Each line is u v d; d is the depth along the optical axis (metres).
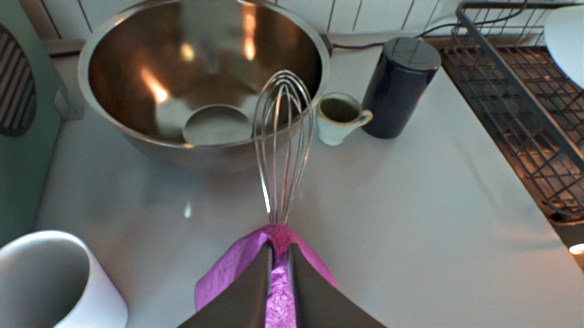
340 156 0.497
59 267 0.293
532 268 0.418
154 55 0.488
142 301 0.357
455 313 0.378
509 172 0.507
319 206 0.444
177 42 0.503
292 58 0.487
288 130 0.362
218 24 0.505
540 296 0.398
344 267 0.398
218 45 0.525
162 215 0.417
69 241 0.264
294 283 0.121
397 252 0.415
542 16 0.745
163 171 0.455
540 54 0.716
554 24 0.567
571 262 0.428
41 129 0.425
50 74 0.462
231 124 0.512
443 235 0.435
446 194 0.473
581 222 0.480
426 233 0.434
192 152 0.330
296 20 0.457
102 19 0.577
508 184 0.494
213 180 0.453
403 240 0.426
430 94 0.598
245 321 0.080
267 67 0.523
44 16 0.555
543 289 0.403
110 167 0.451
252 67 0.533
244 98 0.536
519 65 0.682
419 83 0.430
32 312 0.281
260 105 0.526
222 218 0.422
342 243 0.416
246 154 0.353
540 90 0.676
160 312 0.352
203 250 0.395
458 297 0.389
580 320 0.385
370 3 0.644
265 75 0.527
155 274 0.374
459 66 0.699
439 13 0.690
